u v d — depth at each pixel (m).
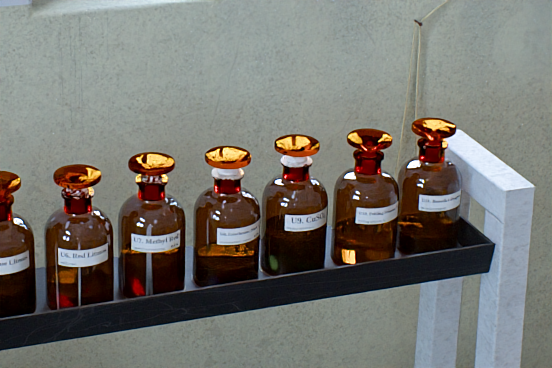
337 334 2.117
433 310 1.752
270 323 2.072
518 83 2.057
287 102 1.949
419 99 2.014
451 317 1.762
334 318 2.105
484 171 1.599
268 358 2.094
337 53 1.946
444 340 1.771
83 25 1.816
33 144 1.854
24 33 1.795
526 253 1.587
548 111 2.091
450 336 1.772
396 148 2.032
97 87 1.853
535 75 2.061
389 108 2.004
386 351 2.158
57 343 1.973
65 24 1.808
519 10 2.013
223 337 2.055
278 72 1.928
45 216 1.897
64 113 1.852
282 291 1.519
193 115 1.911
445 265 1.574
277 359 2.099
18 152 1.851
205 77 1.897
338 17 1.927
